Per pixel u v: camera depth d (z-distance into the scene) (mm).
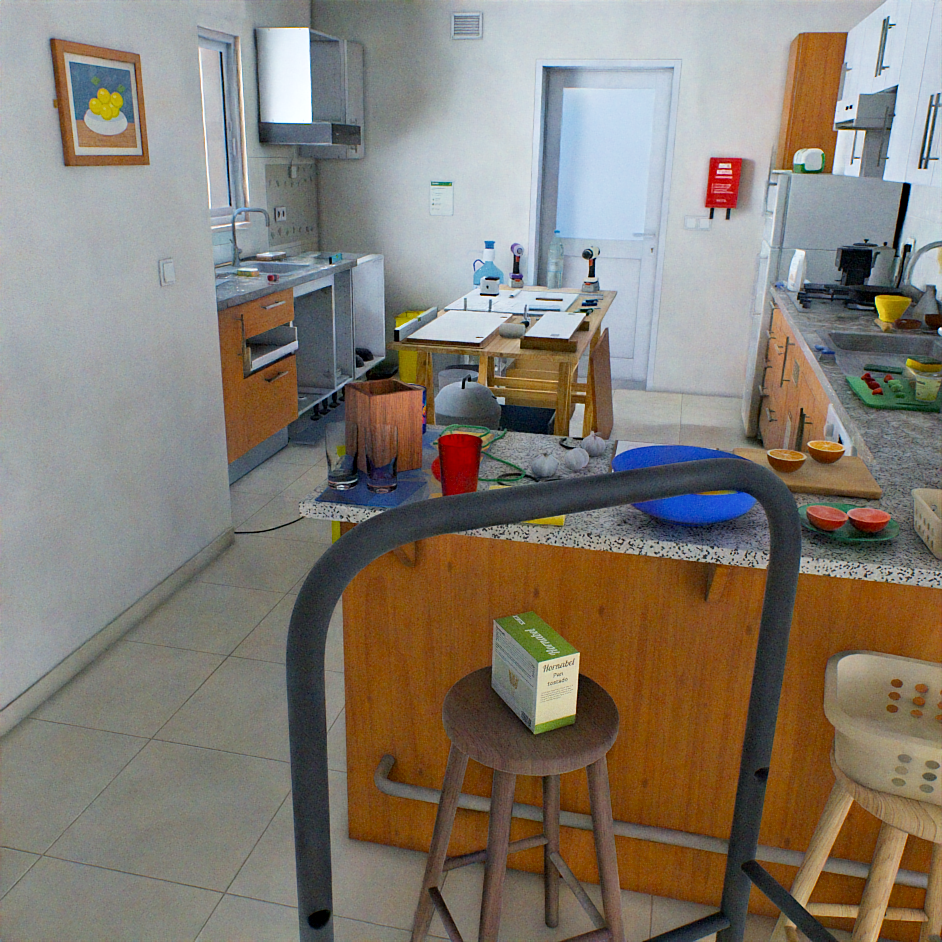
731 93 5590
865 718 1500
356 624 1951
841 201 4669
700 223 5854
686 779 1889
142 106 2819
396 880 2028
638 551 1539
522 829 2023
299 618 680
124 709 2618
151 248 2974
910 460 1996
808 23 5382
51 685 2672
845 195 4656
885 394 2509
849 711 1498
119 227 2796
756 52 5490
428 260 6342
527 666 1437
